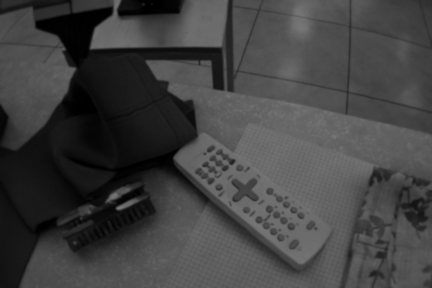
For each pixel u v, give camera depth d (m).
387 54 1.829
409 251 0.336
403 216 0.361
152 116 0.390
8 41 2.069
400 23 1.997
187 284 0.353
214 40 0.707
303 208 0.371
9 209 0.401
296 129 0.455
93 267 0.365
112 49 0.715
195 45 0.701
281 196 0.379
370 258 0.345
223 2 0.782
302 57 1.820
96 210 0.338
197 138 0.426
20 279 0.352
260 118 0.467
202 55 0.718
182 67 1.807
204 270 0.361
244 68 1.786
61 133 0.406
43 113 0.490
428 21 2.027
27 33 2.092
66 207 0.400
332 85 1.705
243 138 0.451
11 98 0.512
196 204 0.404
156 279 0.357
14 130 0.475
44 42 2.013
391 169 0.416
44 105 0.499
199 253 0.372
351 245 0.363
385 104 1.630
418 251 0.335
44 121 0.481
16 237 0.380
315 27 1.959
